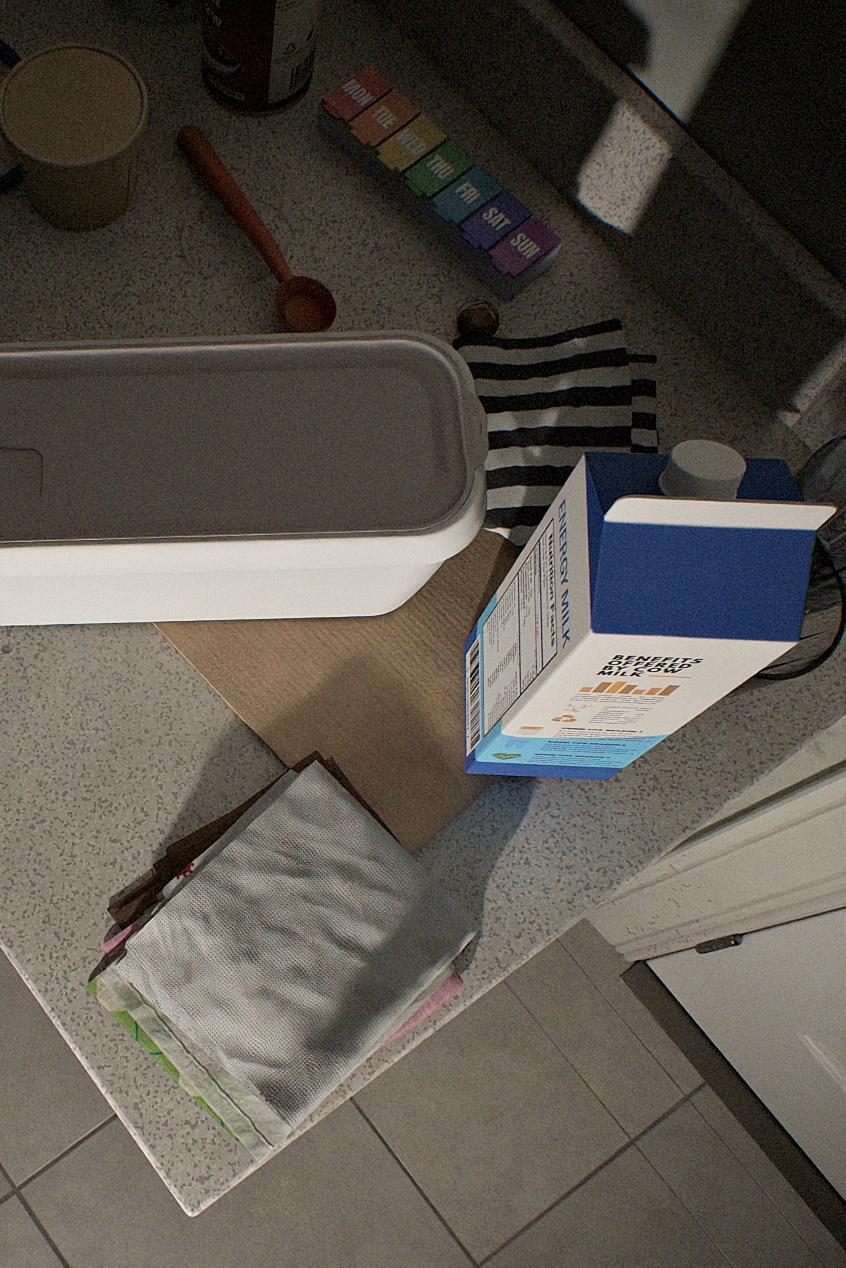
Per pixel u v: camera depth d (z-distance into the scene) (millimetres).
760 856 1109
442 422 622
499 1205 1490
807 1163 1488
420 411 626
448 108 822
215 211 804
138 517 613
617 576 475
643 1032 1540
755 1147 1503
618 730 601
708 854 1182
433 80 828
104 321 784
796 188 672
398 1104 1522
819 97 628
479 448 614
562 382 737
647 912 1403
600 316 780
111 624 731
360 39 838
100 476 622
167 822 700
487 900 685
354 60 834
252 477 619
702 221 716
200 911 670
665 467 493
